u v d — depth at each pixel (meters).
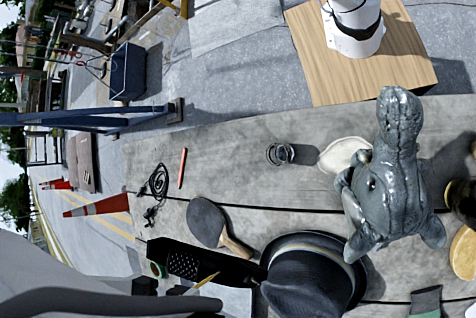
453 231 0.238
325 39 0.501
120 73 2.130
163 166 0.671
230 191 0.527
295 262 0.365
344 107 0.362
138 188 0.791
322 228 0.399
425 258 0.270
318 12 0.499
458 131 0.232
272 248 0.465
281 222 0.452
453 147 0.241
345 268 0.345
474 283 0.185
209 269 0.156
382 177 0.170
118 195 2.233
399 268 0.301
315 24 0.510
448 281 0.229
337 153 0.376
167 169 0.668
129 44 1.812
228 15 1.369
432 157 0.268
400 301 0.291
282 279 0.344
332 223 0.387
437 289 0.234
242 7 1.294
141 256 0.843
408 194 0.148
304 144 0.414
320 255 0.367
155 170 0.703
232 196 0.525
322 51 0.511
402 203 0.149
